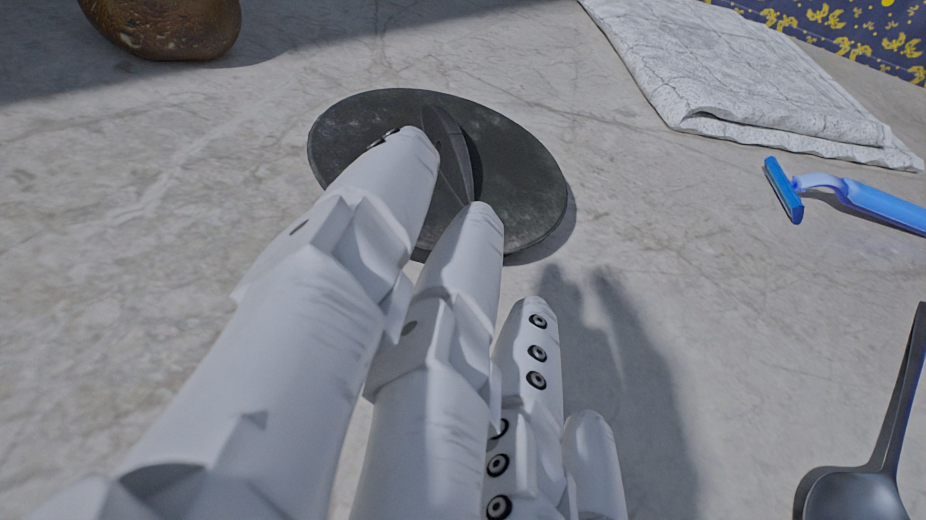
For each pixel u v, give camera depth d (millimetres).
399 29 320
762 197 290
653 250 235
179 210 185
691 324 209
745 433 180
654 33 375
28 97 205
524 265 209
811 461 179
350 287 56
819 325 228
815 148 334
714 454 171
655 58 341
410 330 75
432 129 213
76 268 161
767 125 326
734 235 259
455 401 63
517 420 80
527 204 206
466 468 58
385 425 61
